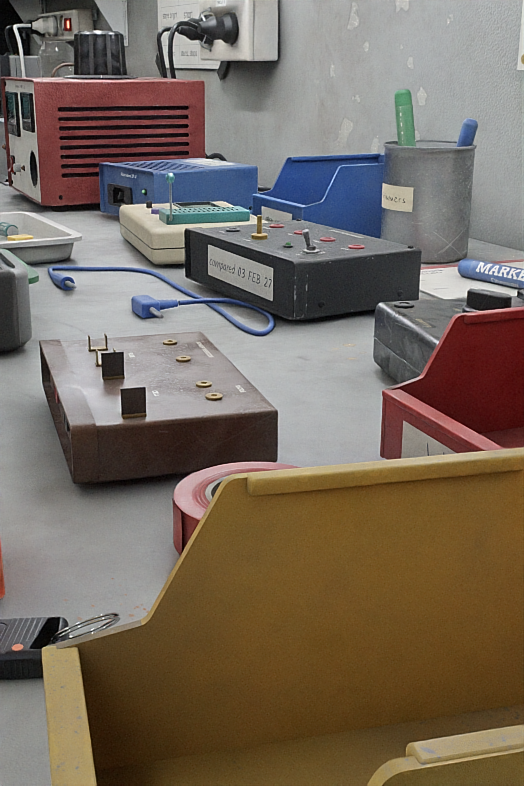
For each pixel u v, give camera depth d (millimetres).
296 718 242
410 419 403
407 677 246
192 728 236
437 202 823
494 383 440
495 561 242
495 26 898
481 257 868
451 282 759
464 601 243
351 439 449
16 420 470
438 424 382
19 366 553
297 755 238
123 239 946
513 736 135
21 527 363
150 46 1672
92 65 1144
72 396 413
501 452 232
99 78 1131
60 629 283
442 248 836
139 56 1726
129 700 229
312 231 737
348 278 647
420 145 880
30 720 257
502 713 254
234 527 222
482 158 939
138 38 1718
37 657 272
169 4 1561
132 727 232
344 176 919
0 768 240
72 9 2038
